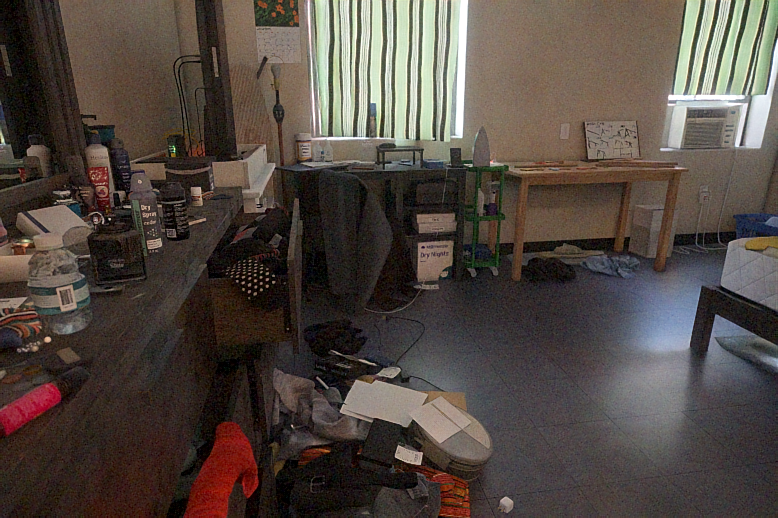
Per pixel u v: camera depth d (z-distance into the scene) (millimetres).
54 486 484
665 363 2293
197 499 789
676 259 3803
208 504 771
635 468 1638
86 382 562
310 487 1317
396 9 3297
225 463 841
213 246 1321
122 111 2105
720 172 4024
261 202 2343
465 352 2407
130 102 2207
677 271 3534
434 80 3473
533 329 2646
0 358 629
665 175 3319
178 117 3015
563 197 3876
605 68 3615
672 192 3351
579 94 3644
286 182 3508
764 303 2058
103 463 563
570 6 3444
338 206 2712
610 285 3273
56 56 1428
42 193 1331
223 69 1973
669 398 2023
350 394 1825
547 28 3465
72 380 543
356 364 2133
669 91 3746
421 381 2159
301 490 1329
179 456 856
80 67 1734
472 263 3348
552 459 1682
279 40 3222
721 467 1641
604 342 2497
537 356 2364
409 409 1781
